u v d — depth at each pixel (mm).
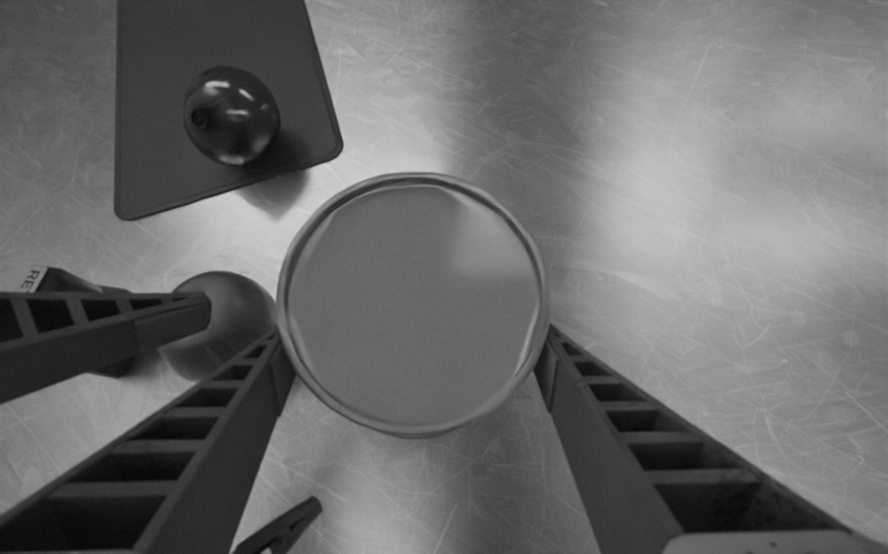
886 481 247
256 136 339
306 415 292
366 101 402
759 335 285
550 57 402
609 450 90
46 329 127
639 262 313
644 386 279
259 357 118
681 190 334
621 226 326
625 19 413
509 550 250
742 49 385
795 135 344
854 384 268
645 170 344
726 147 345
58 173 401
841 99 354
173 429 96
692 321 293
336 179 369
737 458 84
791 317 288
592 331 296
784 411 266
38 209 386
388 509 264
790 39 384
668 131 357
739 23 397
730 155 342
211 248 352
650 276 308
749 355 281
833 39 380
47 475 291
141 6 489
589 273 313
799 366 275
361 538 259
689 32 399
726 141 348
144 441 87
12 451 300
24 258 366
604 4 424
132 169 392
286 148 385
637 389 106
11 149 419
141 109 422
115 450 84
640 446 89
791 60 375
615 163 349
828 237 308
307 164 376
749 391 272
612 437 89
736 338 286
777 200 323
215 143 334
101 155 405
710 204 327
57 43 480
